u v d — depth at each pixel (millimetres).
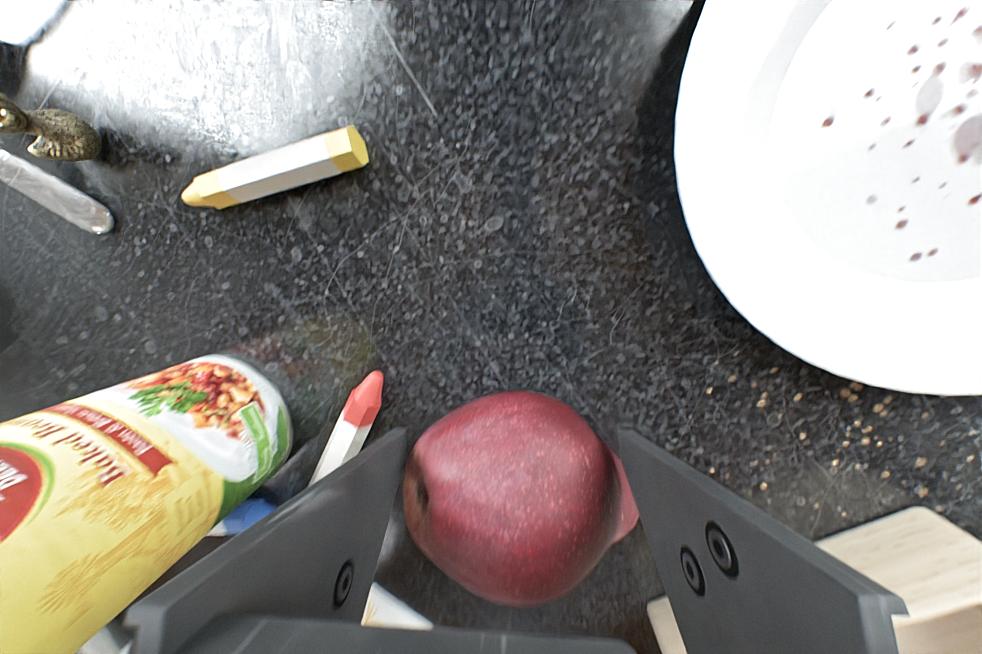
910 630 130
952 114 96
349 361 148
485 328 136
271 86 129
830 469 127
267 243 142
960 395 116
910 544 117
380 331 143
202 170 140
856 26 95
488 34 115
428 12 116
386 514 91
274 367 154
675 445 134
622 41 110
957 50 93
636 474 90
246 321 151
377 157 128
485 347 137
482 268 131
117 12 132
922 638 130
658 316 125
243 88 131
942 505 124
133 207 148
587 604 155
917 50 94
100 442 97
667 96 111
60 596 78
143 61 134
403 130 125
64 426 96
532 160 121
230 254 146
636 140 115
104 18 133
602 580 151
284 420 154
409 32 118
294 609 52
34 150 131
